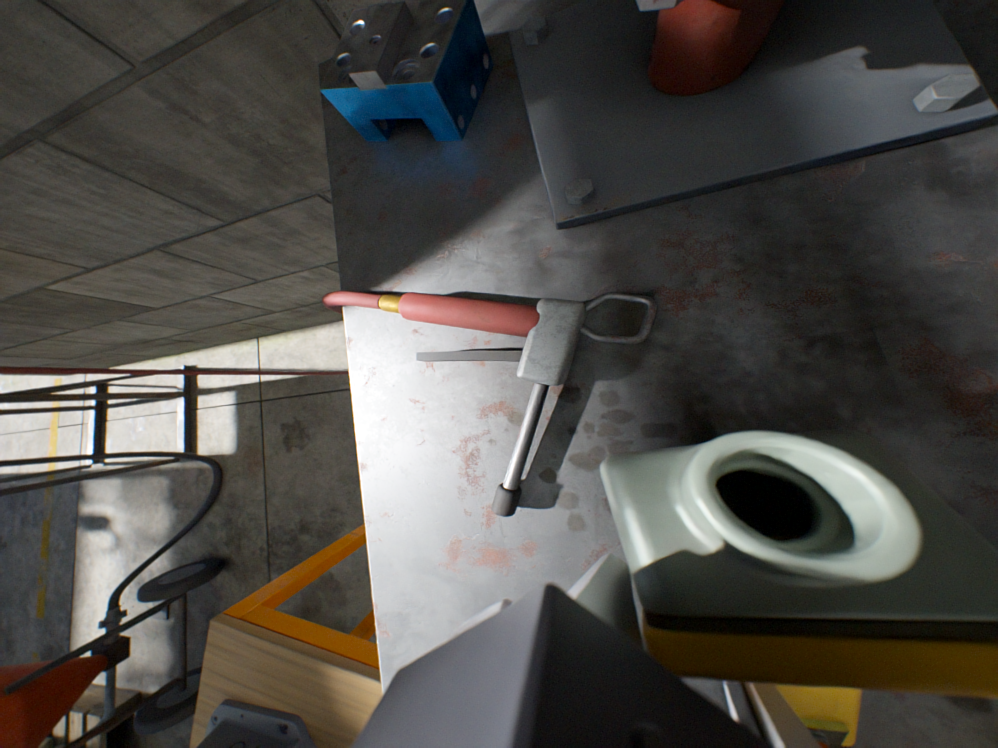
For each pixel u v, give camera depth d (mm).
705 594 71
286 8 306
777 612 66
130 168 472
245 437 1464
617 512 92
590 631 50
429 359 214
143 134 420
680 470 89
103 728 1036
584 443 197
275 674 445
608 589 89
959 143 165
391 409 240
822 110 174
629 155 201
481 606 202
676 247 197
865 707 147
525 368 188
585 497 193
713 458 73
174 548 1499
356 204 277
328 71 233
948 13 173
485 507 210
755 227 186
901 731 143
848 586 65
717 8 150
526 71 231
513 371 216
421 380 236
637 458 97
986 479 146
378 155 277
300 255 783
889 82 167
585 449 197
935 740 140
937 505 70
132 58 336
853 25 175
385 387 244
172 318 1130
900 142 166
